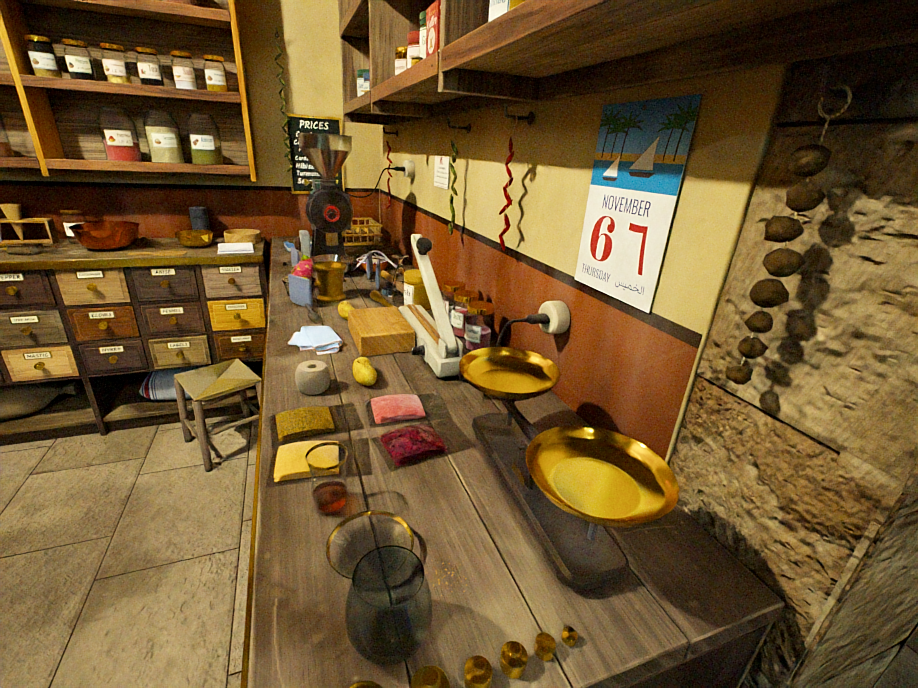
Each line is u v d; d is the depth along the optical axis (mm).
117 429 2158
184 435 2084
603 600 518
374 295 1471
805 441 497
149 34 1928
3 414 1999
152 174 2128
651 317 689
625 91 695
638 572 556
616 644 472
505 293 1155
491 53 690
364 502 644
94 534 1597
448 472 713
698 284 604
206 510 1725
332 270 1407
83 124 1971
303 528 595
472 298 1181
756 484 554
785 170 488
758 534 558
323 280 1431
